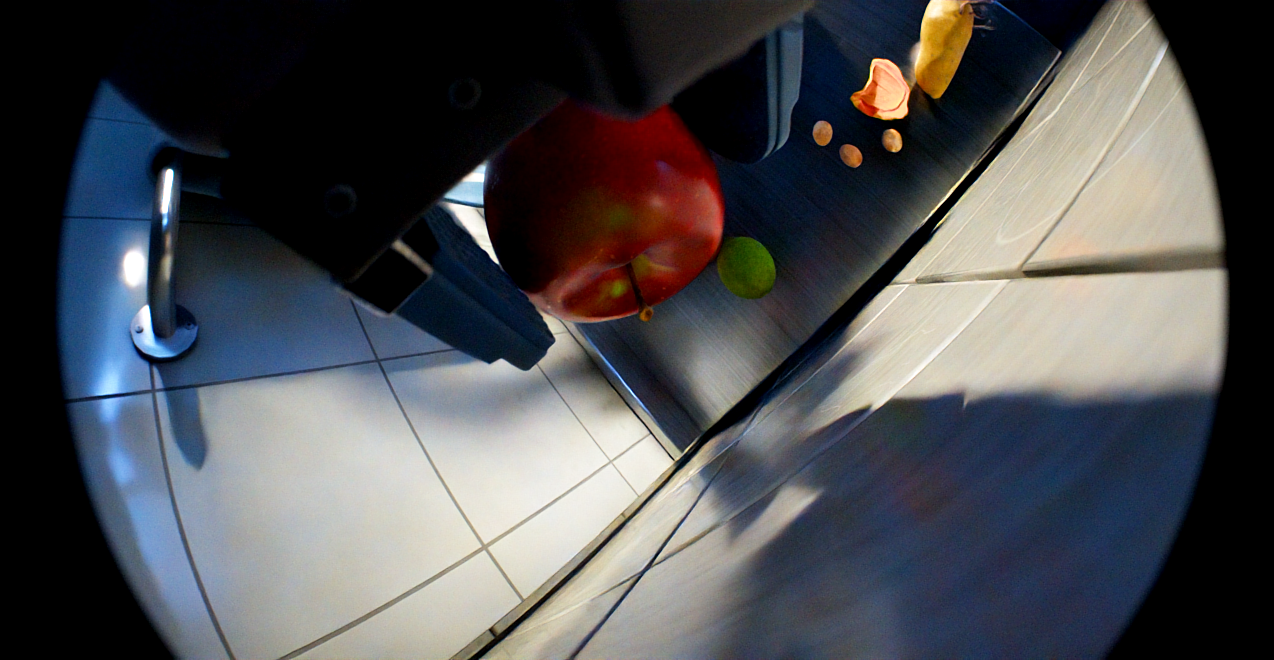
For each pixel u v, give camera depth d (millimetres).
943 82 304
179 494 108
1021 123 293
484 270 74
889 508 52
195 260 185
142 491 93
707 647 54
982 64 301
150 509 91
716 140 114
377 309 52
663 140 96
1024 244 85
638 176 92
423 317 61
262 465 152
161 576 78
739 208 434
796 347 410
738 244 386
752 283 379
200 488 118
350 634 126
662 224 99
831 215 389
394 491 199
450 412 270
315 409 197
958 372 70
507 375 340
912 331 128
